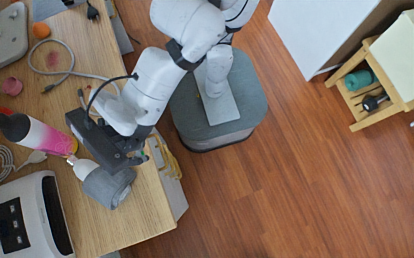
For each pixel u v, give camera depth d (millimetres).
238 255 1119
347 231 1159
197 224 1159
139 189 475
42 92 526
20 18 578
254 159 1265
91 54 569
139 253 1108
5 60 537
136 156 389
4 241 347
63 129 509
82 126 320
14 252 347
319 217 1180
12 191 383
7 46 549
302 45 1323
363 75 1176
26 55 567
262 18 1557
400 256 1111
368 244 1137
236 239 1141
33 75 549
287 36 1432
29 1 628
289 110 1357
